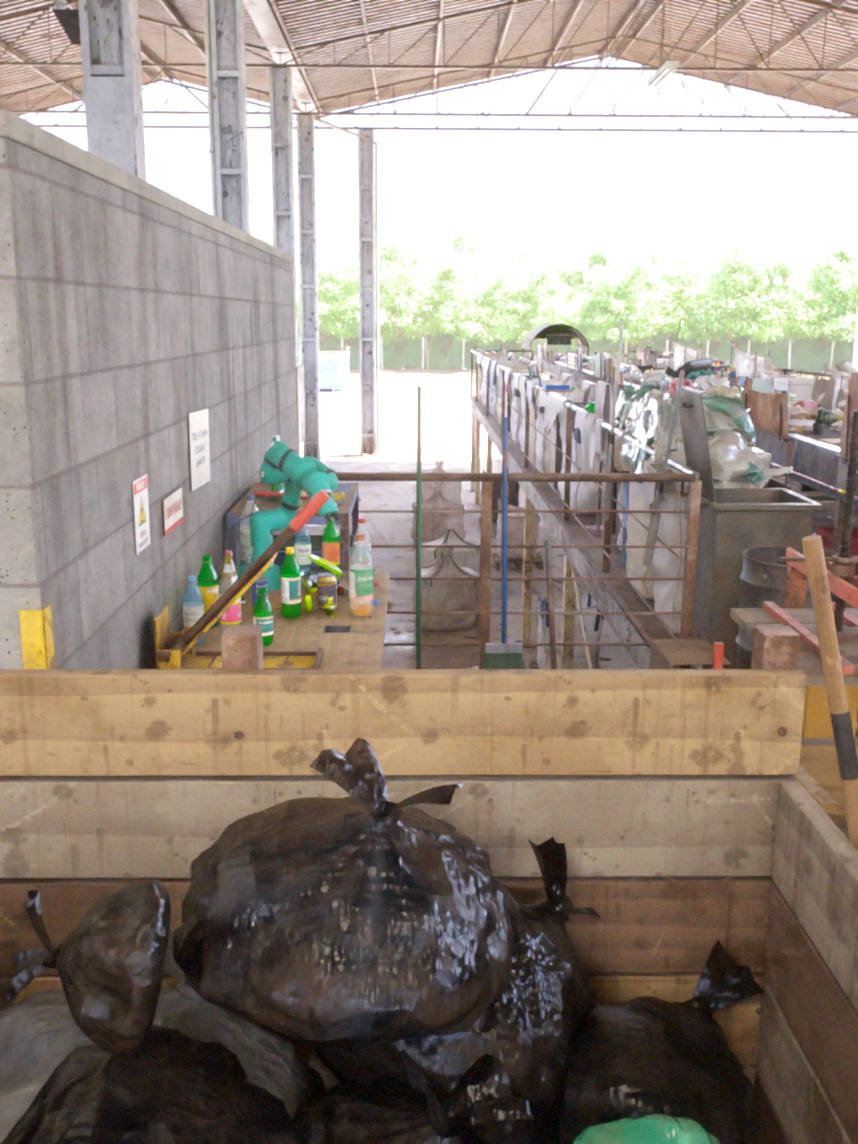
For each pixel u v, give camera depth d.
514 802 2.144
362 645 3.352
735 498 5.817
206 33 16.356
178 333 3.538
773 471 5.923
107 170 2.699
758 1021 2.262
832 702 1.819
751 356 16.909
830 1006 1.869
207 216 4.013
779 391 14.906
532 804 2.145
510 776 2.156
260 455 5.449
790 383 14.324
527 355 26.399
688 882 2.189
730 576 5.432
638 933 2.212
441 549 14.292
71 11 10.646
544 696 2.098
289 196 23.409
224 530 4.409
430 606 14.060
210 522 4.103
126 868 2.164
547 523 10.566
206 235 4.016
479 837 2.159
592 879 2.192
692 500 5.274
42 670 2.101
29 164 2.162
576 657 11.824
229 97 16.526
